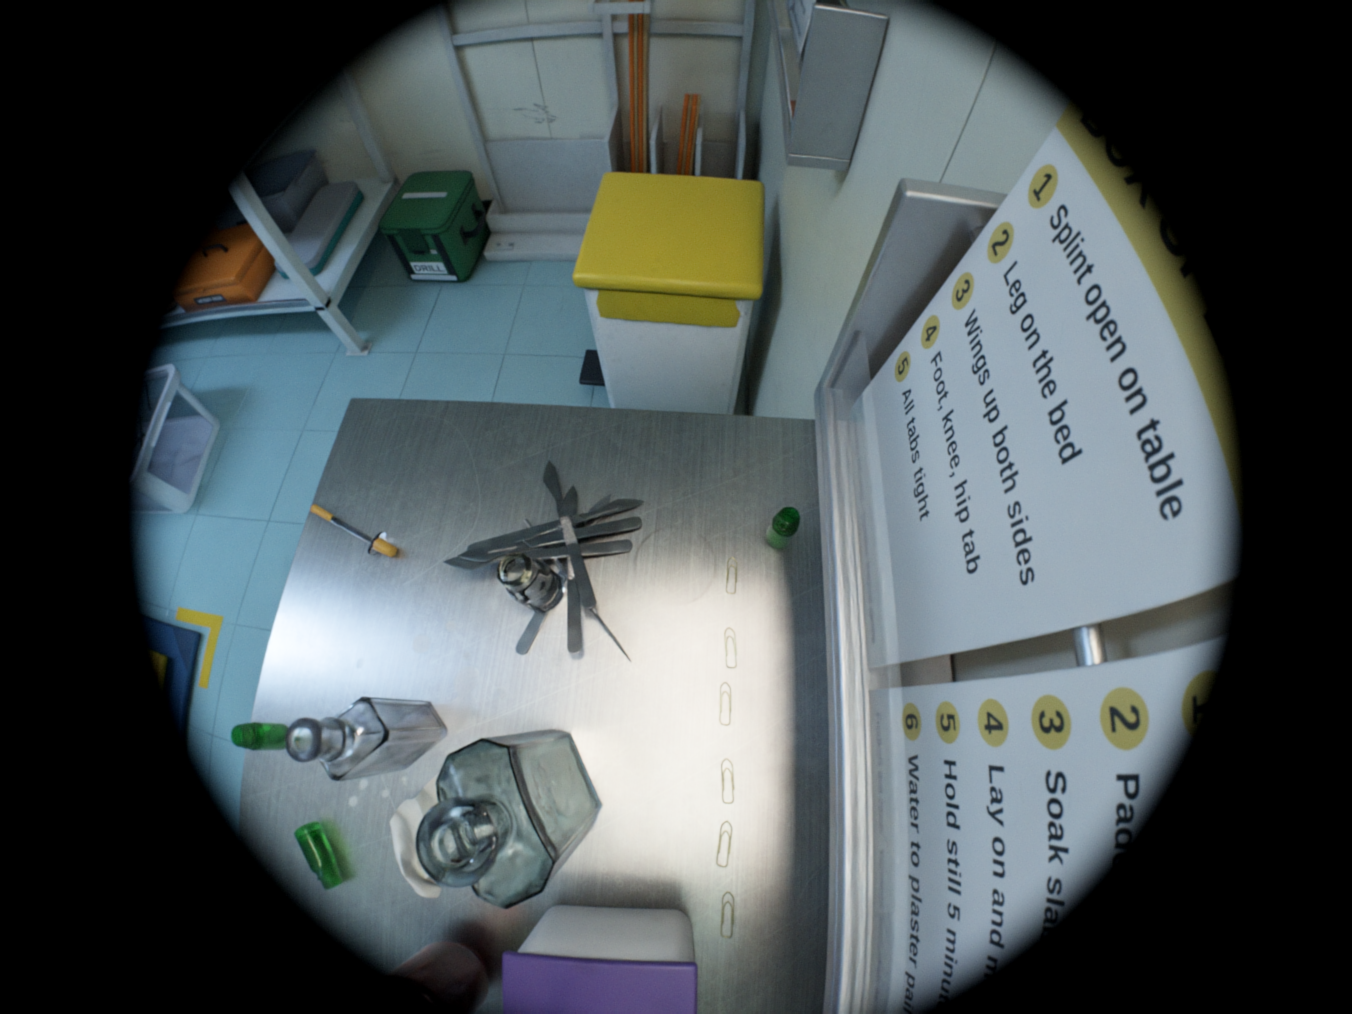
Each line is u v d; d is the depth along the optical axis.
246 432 1.357
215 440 1.347
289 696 0.360
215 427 1.343
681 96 1.310
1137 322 0.105
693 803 0.339
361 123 1.285
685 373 1.034
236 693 1.063
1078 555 0.121
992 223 0.165
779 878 0.319
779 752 0.353
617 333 0.941
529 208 1.667
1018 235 0.151
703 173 1.522
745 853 0.326
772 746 0.355
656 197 0.893
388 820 0.328
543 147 1.454
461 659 0.376
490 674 0.372
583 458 0.447
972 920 0.133
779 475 0.442
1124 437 0.109
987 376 0.166
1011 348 0.154
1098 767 0.104
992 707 0.146
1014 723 0.136
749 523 0.423
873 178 0.384
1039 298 0.142
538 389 1.414
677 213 0.874
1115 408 0.113
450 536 0.416
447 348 1.474
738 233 0.854
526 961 0.226
